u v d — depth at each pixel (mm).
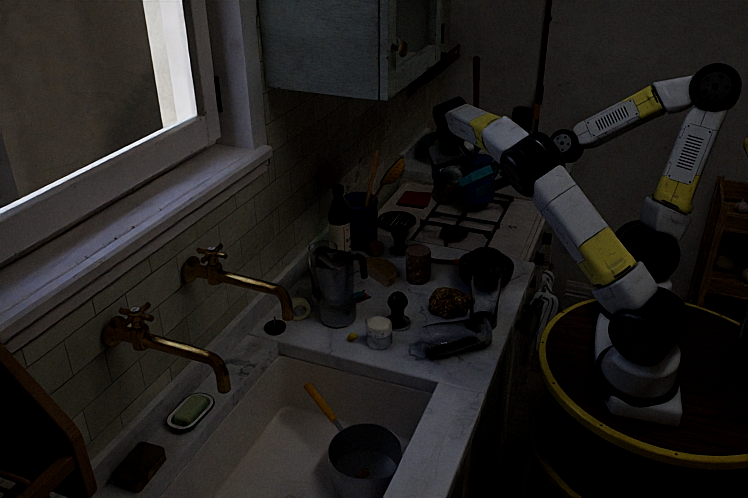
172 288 1379
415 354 1606
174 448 1342
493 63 2918
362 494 1452
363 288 1857
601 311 1645
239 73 1511
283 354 1661
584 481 1536
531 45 2828
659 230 1546
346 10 1425
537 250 2301
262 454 1594
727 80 1471
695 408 1423
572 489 1518
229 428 1493
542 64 2809
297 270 1872
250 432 1591
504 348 1654
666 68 2682
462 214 2259
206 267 1380
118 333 1206
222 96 1554
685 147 1523
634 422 1386
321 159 1936
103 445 1262
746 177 2755
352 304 1691
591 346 1606
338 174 2068
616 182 2955
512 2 2780
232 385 1507
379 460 1575
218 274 1381
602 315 1635
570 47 2776
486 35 2876
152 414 1358
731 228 2543
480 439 1914
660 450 1320
